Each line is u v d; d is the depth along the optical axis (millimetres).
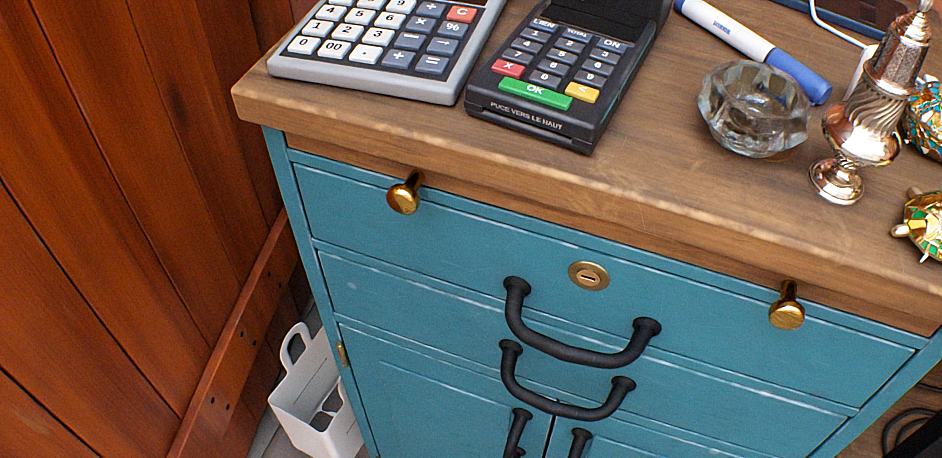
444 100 386
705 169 364
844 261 325
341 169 445
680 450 570
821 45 456
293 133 417
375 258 516
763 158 371
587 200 365
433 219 449
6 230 461
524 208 408
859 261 324
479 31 421
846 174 347
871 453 638
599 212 369
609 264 417
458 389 632
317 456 1023
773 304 356
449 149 375
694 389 488
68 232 540
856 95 310
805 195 353
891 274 319
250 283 932
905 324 355
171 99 673
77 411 578
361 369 688
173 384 764
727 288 393
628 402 538
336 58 400
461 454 763
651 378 498
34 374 512
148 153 649
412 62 397
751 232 337
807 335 396
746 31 430
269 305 992
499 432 672
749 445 522
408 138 381
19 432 496
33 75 462
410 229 468
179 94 687
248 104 410
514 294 458
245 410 990
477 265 470
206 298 825
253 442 1053
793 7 486
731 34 435
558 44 392
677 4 463
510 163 367
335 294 583
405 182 411
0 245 456
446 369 613
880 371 394
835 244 331
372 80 390
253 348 953
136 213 645
